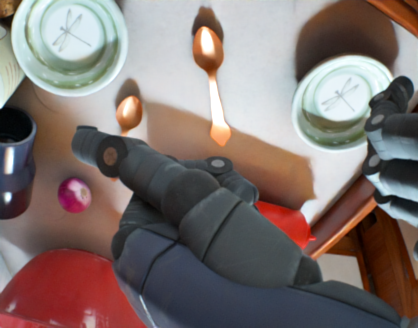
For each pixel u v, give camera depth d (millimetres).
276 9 202
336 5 195
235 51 227
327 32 211
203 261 92
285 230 309
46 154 303
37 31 200
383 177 110
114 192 341
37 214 381
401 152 92
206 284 87
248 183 138
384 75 211
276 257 88
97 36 208
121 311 351
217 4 201
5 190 241
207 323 84
